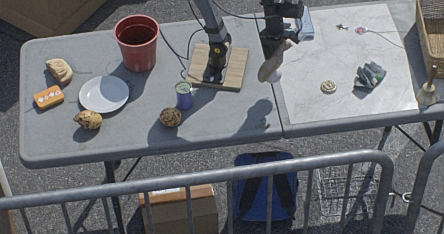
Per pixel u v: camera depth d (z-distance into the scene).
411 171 3.833
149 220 2.589
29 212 3.722
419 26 3.282
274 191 3.481
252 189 3.430
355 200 3.600
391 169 2.571
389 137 3.960
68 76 3.177
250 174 2.478
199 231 3.603
